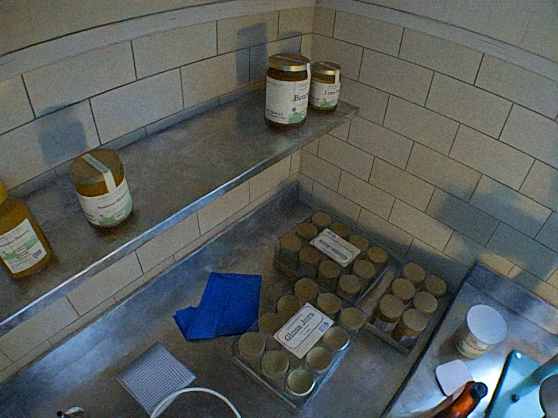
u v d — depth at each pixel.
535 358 0.742
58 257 0.426
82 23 0.470
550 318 0.781
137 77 0.597
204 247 0.997
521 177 0.714
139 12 0.536
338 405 0.745
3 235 0.341
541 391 0.531
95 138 0.589
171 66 0.643
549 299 0.780
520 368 0.704
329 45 0.909
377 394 0.766
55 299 0.394
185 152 0.633
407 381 0.738
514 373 0.695
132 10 0.524
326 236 1.025
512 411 0.622
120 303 0.826
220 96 0.787
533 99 0.618
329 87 0.743
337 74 0.730
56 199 0.515
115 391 0.728
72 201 0.514
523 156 0.689
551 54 0.553
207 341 0.860
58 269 0.410
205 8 0.626
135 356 0.806
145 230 0.477
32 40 0.422
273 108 0.689
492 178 0.769
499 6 0.579
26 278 0.393
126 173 0.576
